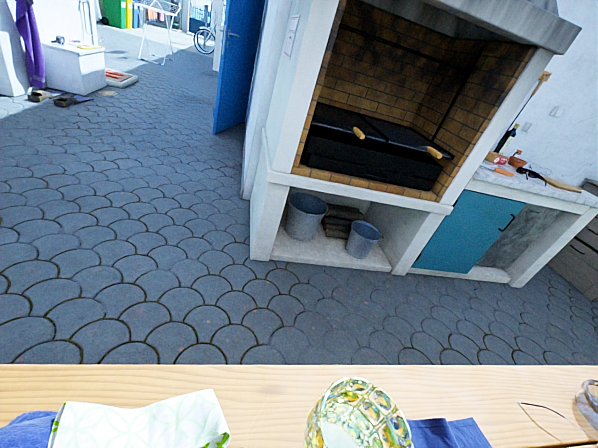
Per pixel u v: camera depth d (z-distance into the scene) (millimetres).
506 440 454
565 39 1200
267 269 1695
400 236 1949
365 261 1954
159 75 4926
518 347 1738
